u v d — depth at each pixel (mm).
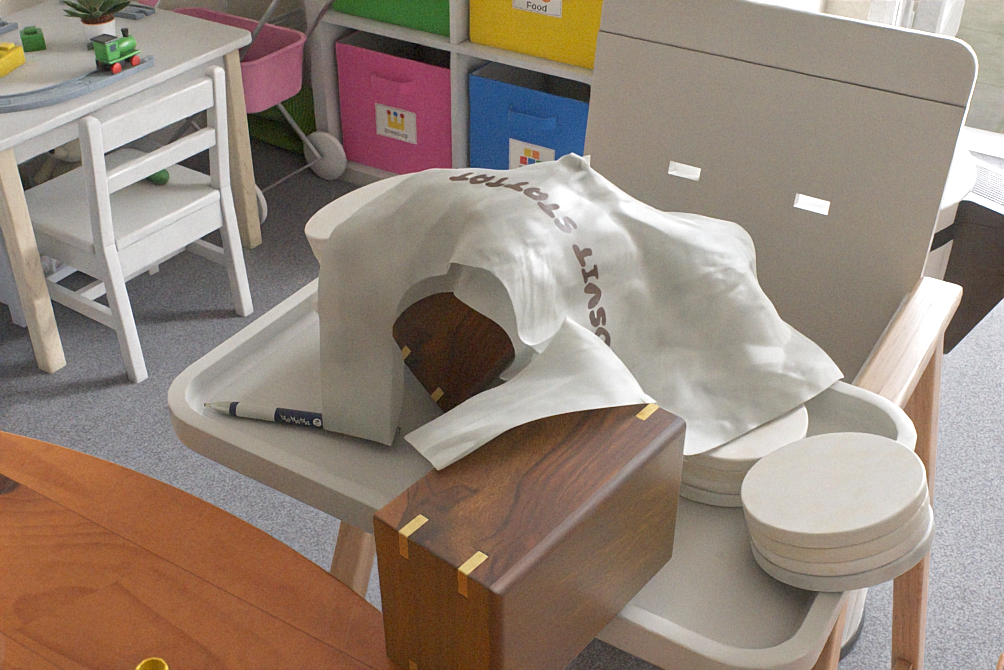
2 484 697
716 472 698
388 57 2513
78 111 1914
